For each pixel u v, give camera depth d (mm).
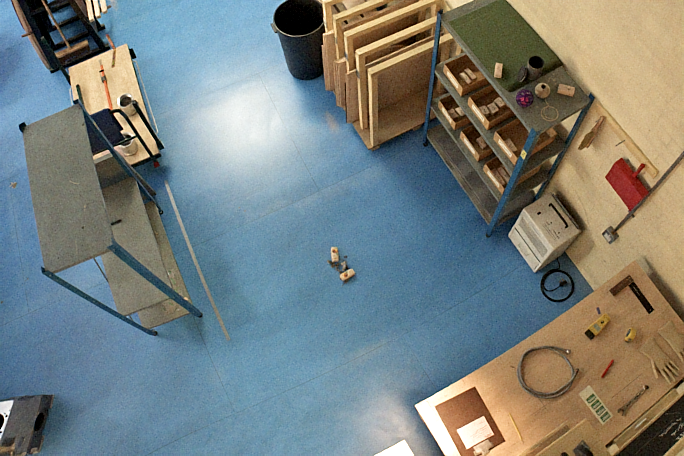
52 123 2639
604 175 2936
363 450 2794
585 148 3026
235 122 4375
